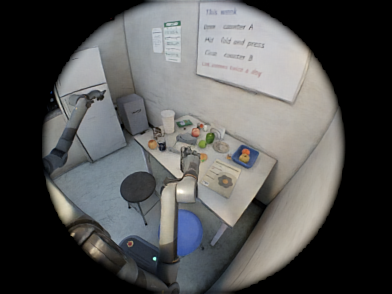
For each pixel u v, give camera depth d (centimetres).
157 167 192.7
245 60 91.1
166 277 35.4
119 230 125.5
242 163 99.1
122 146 216.2
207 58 111.9
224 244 120.8
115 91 223.1
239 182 90.9
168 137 127.3
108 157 203.6
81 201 144.6
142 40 163.7
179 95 163.4
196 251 115.8
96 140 179.2
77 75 126.2
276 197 119.5
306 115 80.1
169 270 36.5
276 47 73.3
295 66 71.1
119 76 215.3
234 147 119.3
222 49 98.8
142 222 134.0
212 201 79.8
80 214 26.2
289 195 79.4
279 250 40.5
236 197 82.2
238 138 129.9
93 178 171.7
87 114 154.9
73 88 129.6
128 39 185.9
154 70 176.0
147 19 138.3
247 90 99.5
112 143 200.3
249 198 81.7
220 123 137.5
